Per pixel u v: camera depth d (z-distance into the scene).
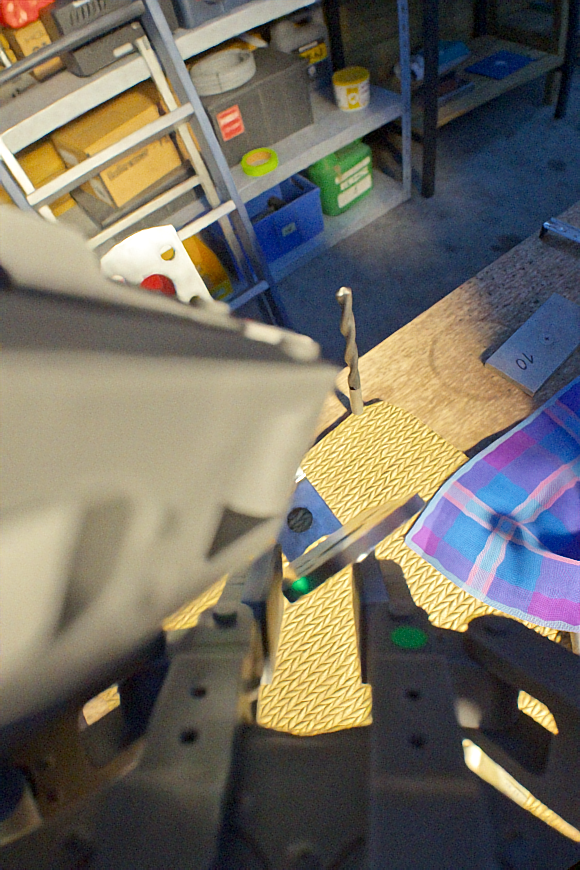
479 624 0.086
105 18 0.763
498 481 0.272
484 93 1.511
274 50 1.286
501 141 1.749
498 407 0.303
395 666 0.069
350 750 0.060
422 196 1.658
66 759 0.071
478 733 0.082
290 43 1.321
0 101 0.990
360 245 1.587
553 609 0.225
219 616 0.093
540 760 0.072
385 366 0.340
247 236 1.137
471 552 0.256
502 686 0.079
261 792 0.053
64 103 0.870
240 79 1.159
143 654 0.086
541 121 1.777
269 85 1.205
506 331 0.333
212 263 1.540
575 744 0.062
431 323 0.351
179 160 1.199
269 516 0.055
